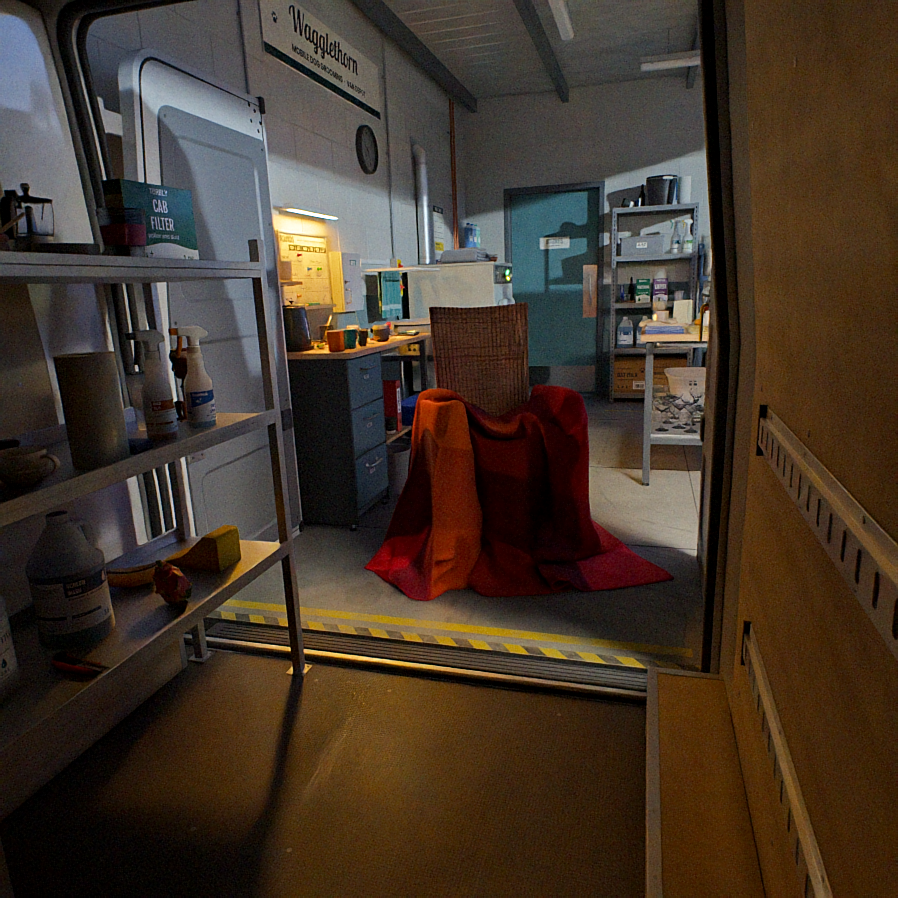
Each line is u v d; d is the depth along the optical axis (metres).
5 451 1.281
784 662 0.983
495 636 2.252
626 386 6.425
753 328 1.314
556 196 6.675
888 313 0.560
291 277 3.295
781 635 1.009
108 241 1.419
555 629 2.282
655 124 6.193
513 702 1.892
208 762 1.696
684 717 1.503
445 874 1.346
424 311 5.070
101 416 1.349
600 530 2.867
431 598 2.526
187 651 2.232
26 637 1.507
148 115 2.171
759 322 1.240
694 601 2.441
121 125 2.127
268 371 1.859
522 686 1.946
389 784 1.597
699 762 1.362
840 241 0.678
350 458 3.206
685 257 5.966
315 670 2.090
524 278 6.950
